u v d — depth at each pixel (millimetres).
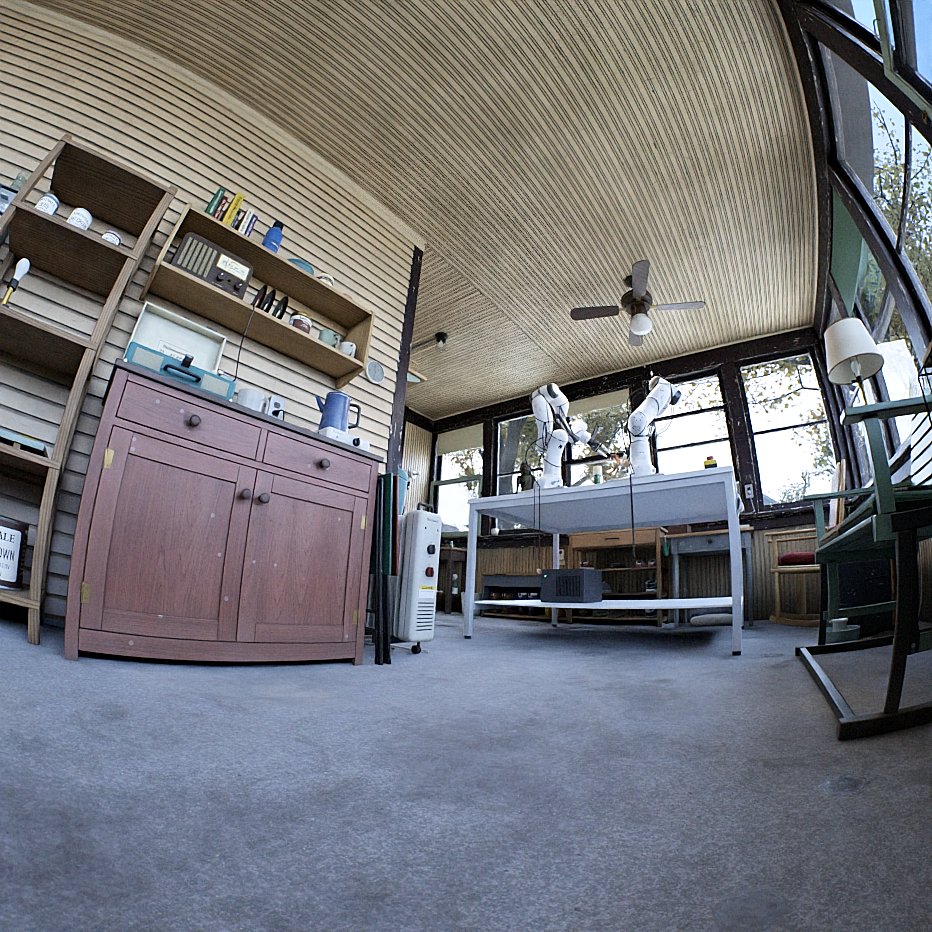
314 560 1338
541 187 2266
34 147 787
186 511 1024
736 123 1549
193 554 1019
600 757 629
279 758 547
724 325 3346
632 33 1226
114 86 1031
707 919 175
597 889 266
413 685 1174
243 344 1652
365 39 1369
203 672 949
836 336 1478
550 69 1510
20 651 570
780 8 744
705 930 160
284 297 1694
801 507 2814
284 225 1879
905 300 1113
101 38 840
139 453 931
